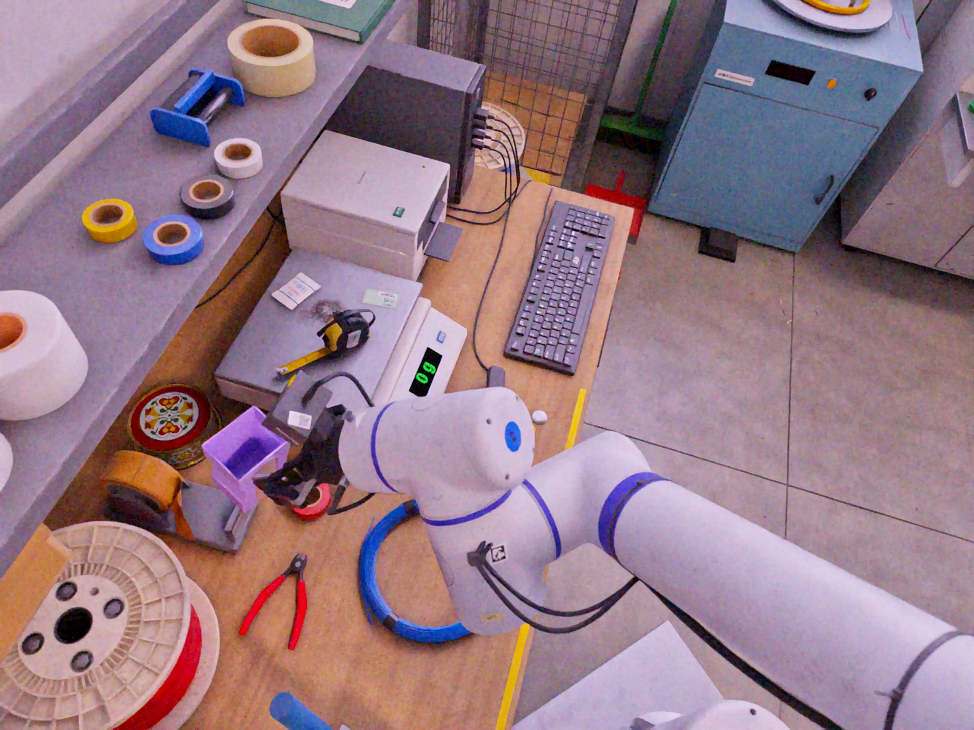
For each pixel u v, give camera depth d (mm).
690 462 2116
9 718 735
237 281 1323
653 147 2908
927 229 2532
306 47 931
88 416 643
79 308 711
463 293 1363
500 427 646
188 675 900
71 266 740
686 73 2867
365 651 970
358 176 1279
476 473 636
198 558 1020
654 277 2547
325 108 948
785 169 2395
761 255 2672
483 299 1355
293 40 959
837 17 2079
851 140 2248
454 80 1291
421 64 1309
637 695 1063
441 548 693
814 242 2746
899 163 2384
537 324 1308
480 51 2892
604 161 2900
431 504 678
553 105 2763
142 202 804
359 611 1000
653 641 1112
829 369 2382
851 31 2056
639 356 2330
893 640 443
